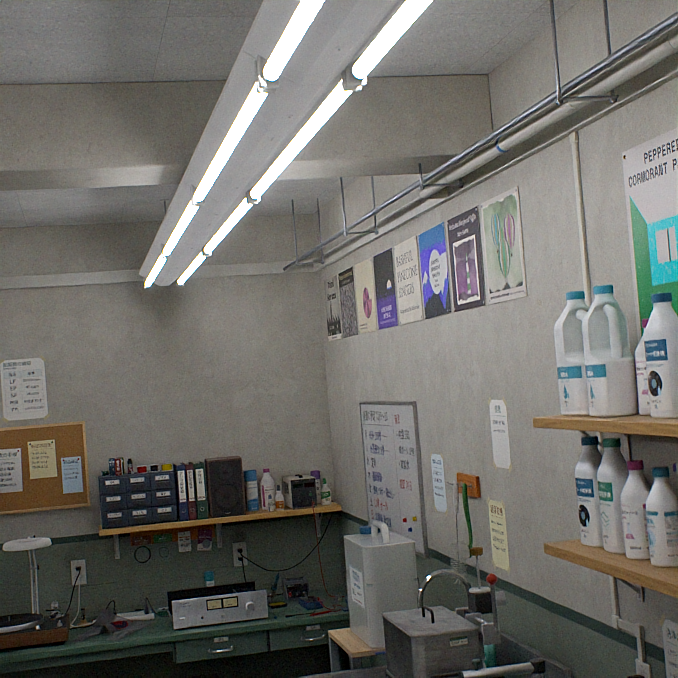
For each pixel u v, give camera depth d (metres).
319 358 6.131
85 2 2.610
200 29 2.867
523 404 3.426
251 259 6.081
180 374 5.975
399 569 4.056
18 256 5.837
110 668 5.832
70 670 5.792
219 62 3.168
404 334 4.615
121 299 5.932
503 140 3.078
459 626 3.187
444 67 3.407
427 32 3.043
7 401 5.791
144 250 5.968
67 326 5.870
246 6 2.721
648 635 2.759
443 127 3.478
